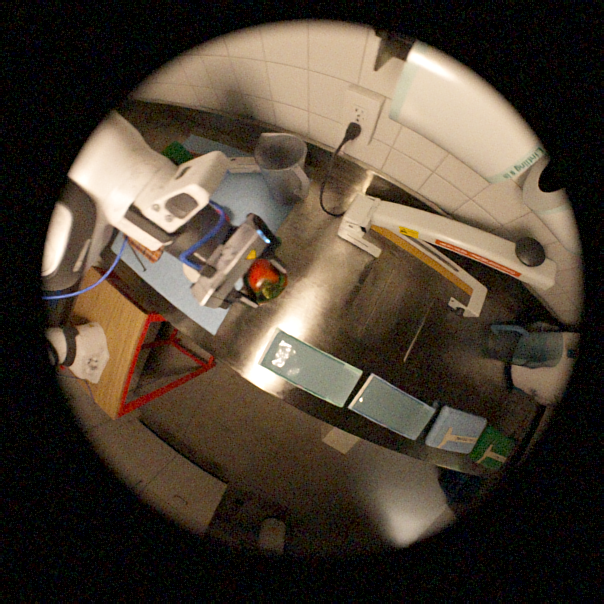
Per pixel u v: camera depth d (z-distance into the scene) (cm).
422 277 45.2
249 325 50.4
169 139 57.0
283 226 53.3
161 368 133.6
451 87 10.6
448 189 38.2
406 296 44.6
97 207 11.1
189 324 50.1
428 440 44.8
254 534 114.4
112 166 10.4
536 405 48.0
